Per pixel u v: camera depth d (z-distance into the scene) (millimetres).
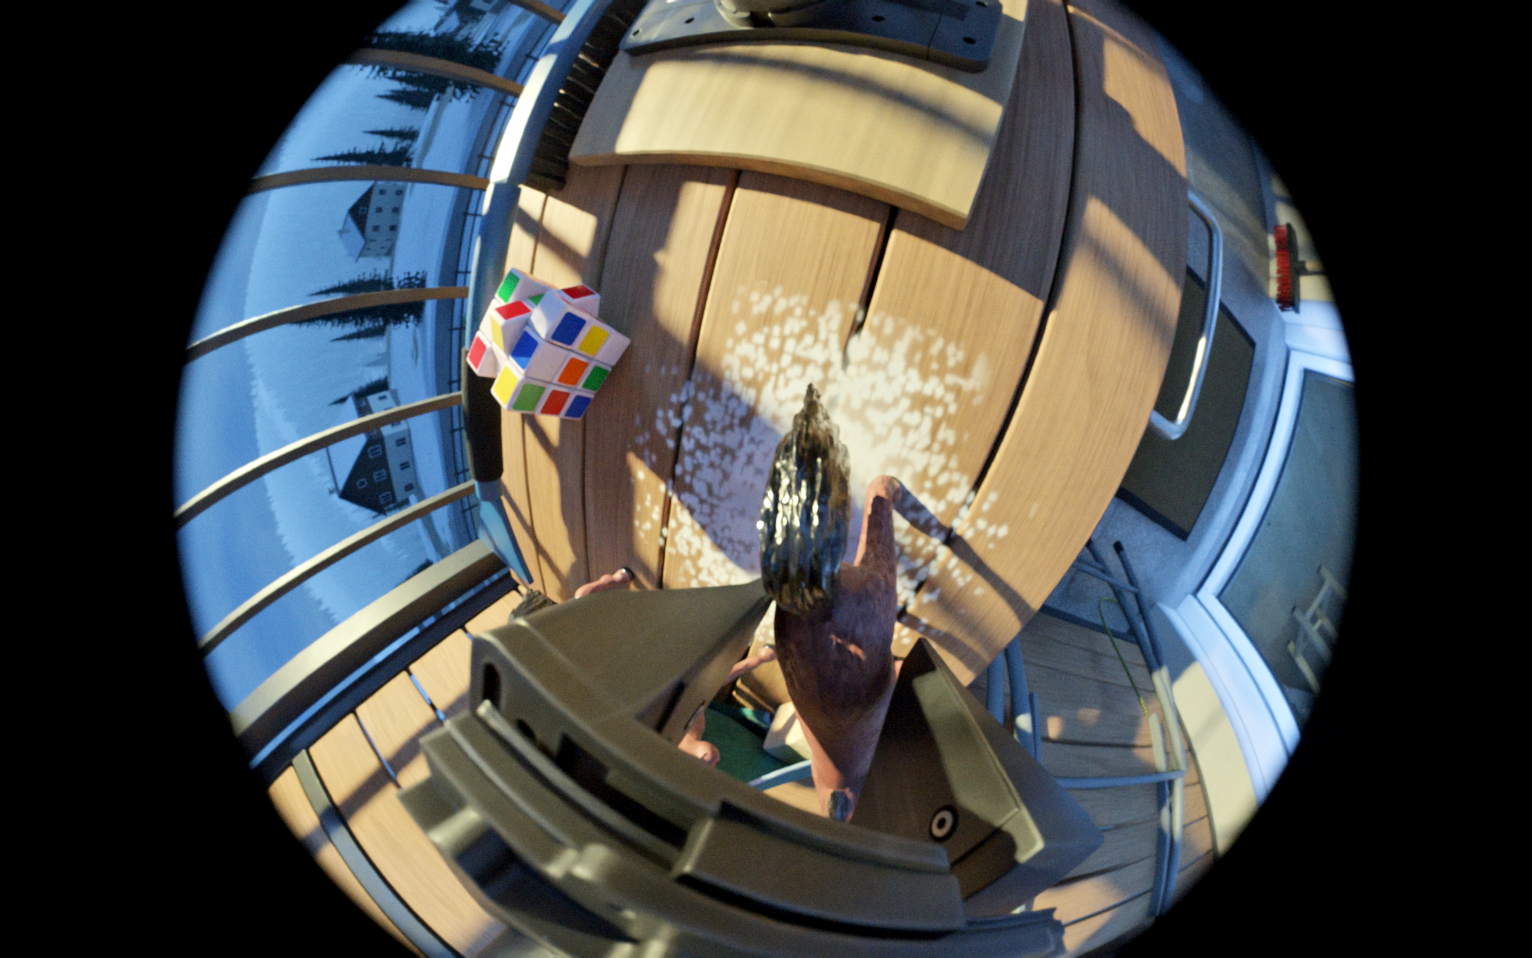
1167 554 483
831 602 72
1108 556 563
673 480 203
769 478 73
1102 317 92
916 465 146
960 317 118
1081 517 123
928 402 135
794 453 69
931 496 148
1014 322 110
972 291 112
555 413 157
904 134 83
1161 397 406
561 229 163
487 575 351
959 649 170
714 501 190
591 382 167
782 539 65
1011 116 70
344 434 146
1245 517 301
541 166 129
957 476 141
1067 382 109
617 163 133
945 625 168
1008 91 56
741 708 257
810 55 74
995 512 139
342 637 146
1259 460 258
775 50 76
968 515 145
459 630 277
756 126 98
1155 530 490
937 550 155
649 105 103
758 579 83
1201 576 426
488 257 137
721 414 171
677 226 142
